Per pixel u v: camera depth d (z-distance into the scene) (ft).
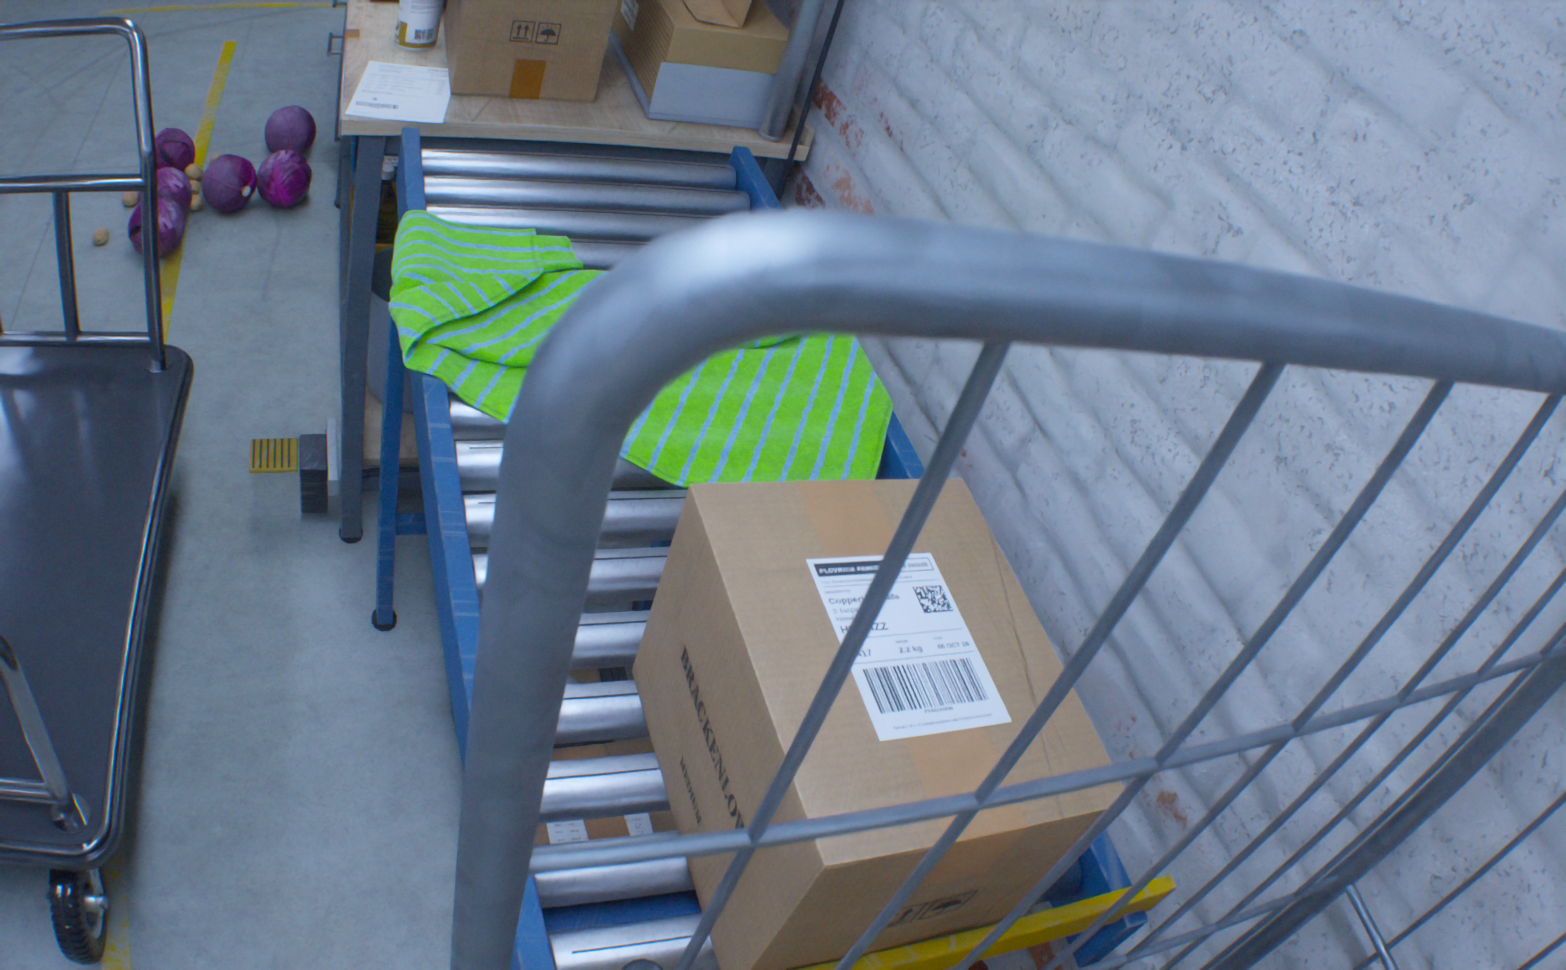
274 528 6.775
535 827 1.016
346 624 6.428
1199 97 3.273
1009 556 4.426
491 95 5.353
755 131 5.784
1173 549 3.553
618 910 2.844
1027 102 4.141
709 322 0.643
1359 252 2.752
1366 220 2.715
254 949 4.823
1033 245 0.715
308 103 10.853
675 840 1.188
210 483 6.873
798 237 0.648
